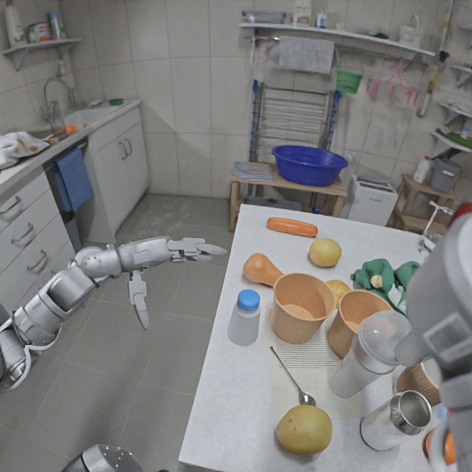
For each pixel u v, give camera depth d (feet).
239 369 1.586
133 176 7.106
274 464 1.209
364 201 5.434
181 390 4.202
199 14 4.554
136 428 3.825
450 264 0.229
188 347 4.725
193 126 6.678
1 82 4.250
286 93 5.427
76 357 4.702
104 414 3.987
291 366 1.567
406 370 1.256
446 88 3.923
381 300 1.482
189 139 6.982
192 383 4.271
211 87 5.799
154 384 4.297
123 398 4.157
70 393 4.238
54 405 4.097
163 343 4.811
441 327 0.254
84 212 6.336
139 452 3.583
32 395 4.218
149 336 4.927
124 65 5.791
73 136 4.258
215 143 6.883
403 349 0.601
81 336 5.006
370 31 3.794
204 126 6.606
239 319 1.550
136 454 3.565
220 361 1.631
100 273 1.274
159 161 7.708
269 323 1.790
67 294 1.216
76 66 5.977
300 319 1.432
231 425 1.367
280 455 1.236
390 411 1.018
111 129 5.557
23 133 3.583
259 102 5.636
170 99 6.262
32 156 3.720
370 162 5.927
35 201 3.950
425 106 4.341
